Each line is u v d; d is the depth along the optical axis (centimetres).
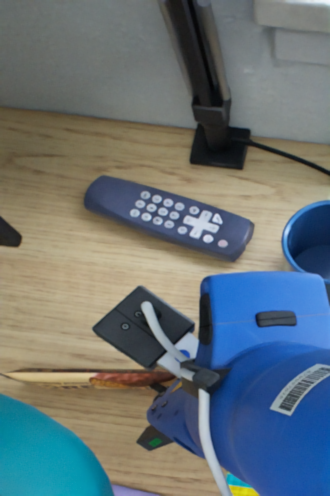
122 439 57.3
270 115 59.5
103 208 59.2
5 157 62.3
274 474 23.6
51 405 57.9
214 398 30.8
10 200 61.5
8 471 18.9
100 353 58.8
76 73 56.7
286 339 33.8
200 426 29.9
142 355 37.7
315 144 62.8
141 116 62.6
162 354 38.0
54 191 61.7
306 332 34.3
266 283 34.0
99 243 60.8
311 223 54.5
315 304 34.8
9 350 58.8
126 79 56.7
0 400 22.1
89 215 61.3
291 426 22.7
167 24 43.9
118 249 60.7
